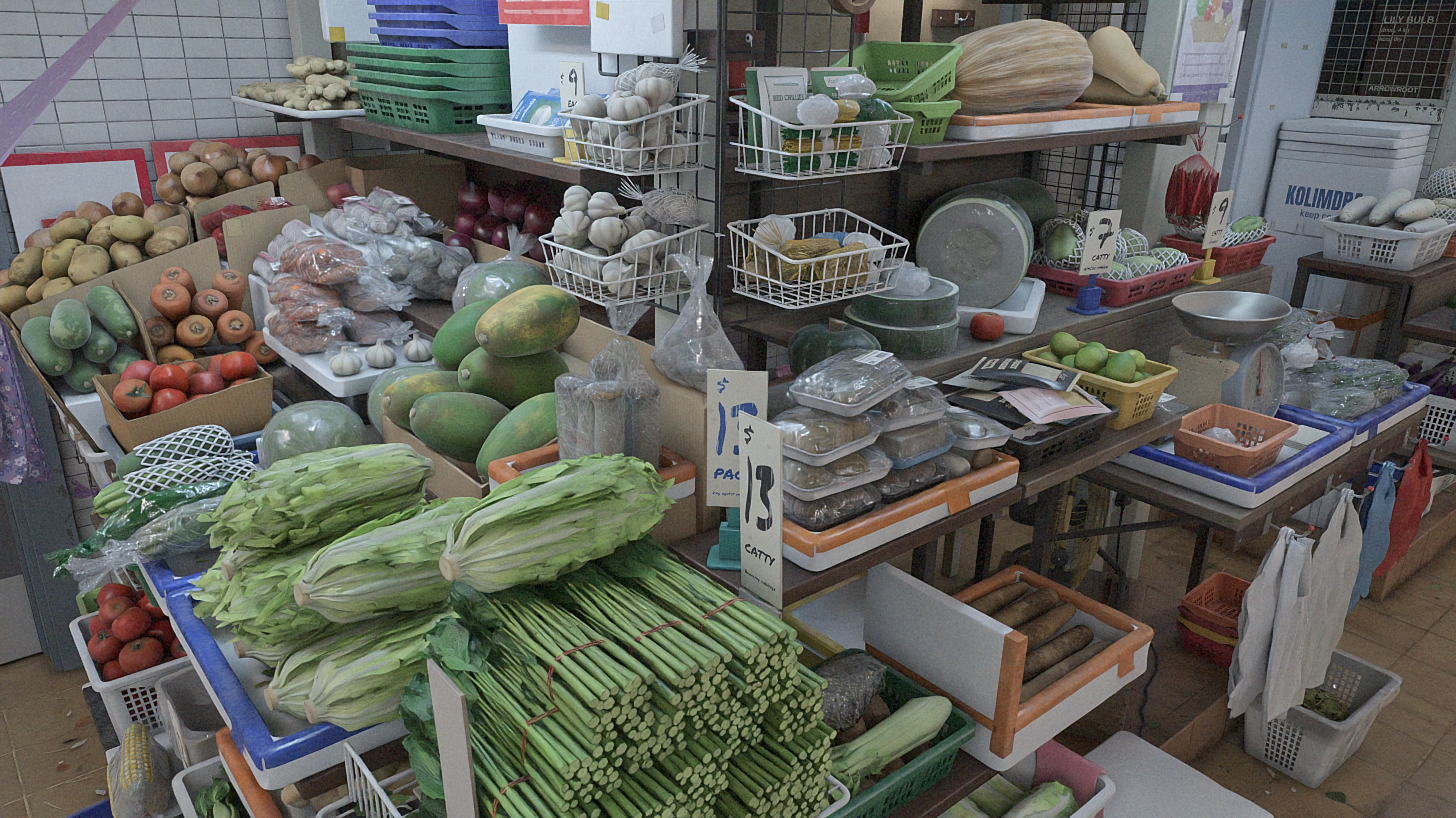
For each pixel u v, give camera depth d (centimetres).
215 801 158.0
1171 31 229.4
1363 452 213.6
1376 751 257.9
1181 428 192.5
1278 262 402.1
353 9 240.0
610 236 141.7
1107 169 426.6
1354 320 385.3
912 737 142.5
